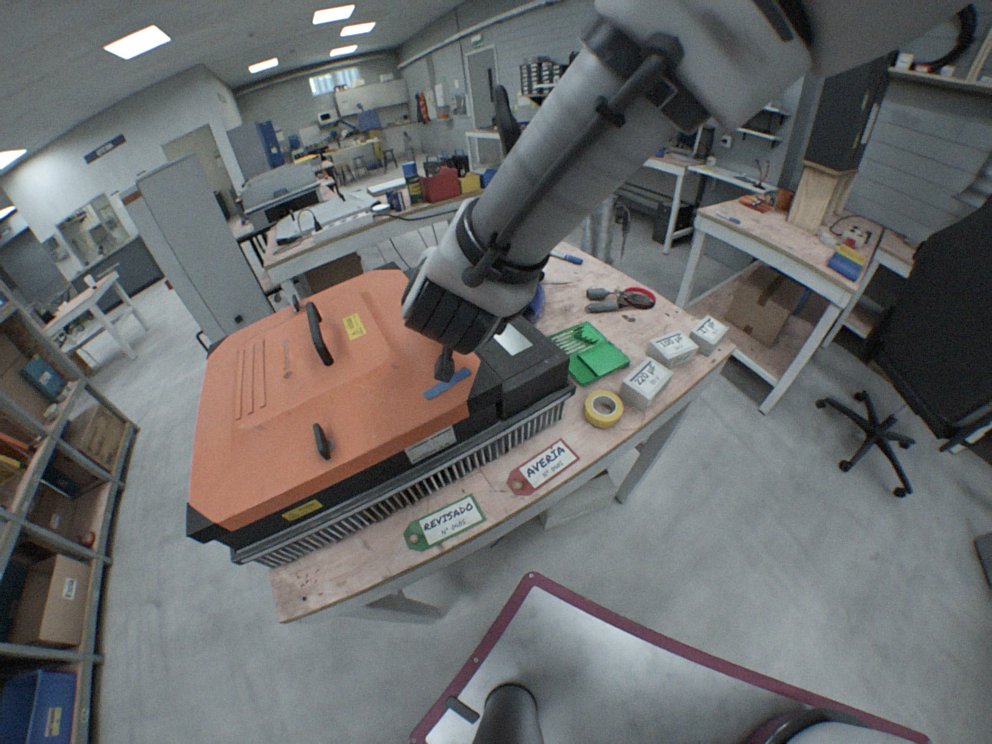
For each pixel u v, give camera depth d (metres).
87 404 1.997
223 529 0.269
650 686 0.192
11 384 0.800
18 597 0.535
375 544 0.388
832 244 0.875
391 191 1.326
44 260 4.141
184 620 0.847
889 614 0.489
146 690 0.604
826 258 0.825
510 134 2.246
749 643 0.643
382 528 0.403
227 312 1.195
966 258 0.359
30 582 0.608
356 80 5.992
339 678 0.758
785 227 1.028
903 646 0.399
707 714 0.158
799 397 1.261
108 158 2.728
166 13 1.321
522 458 0.458
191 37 1.939
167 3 1.207
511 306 0.198
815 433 1.102
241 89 5.006
